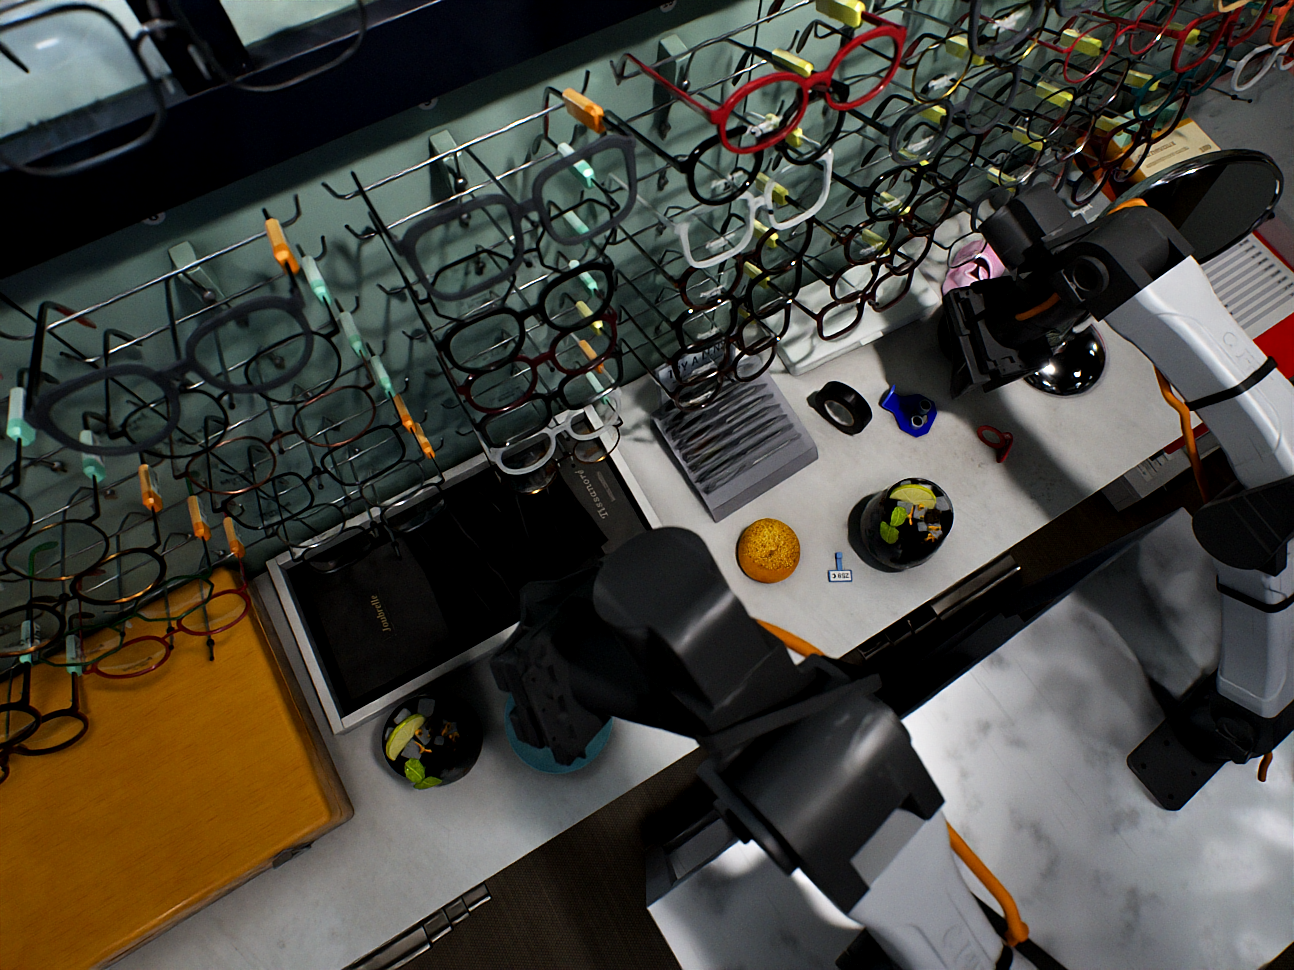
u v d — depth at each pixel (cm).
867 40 43.7
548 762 84.4
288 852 76.2
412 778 73.2
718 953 80.9
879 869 34.0
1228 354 60.8
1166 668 92.2
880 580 93.5
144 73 24.9
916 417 99.7
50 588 73.3
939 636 167.5
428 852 82.0
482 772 85.0
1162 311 61.7
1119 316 64.8
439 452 91.9
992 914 46.9
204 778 77.6
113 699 80.1
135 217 44.0
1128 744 89.1
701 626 32.4
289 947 78.6
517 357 57.6
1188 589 95.7
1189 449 67.2
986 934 38.8
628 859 150.9
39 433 56.8
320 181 51.7
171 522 74.9
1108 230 63.8
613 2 49.0
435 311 47.3
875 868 34.2
